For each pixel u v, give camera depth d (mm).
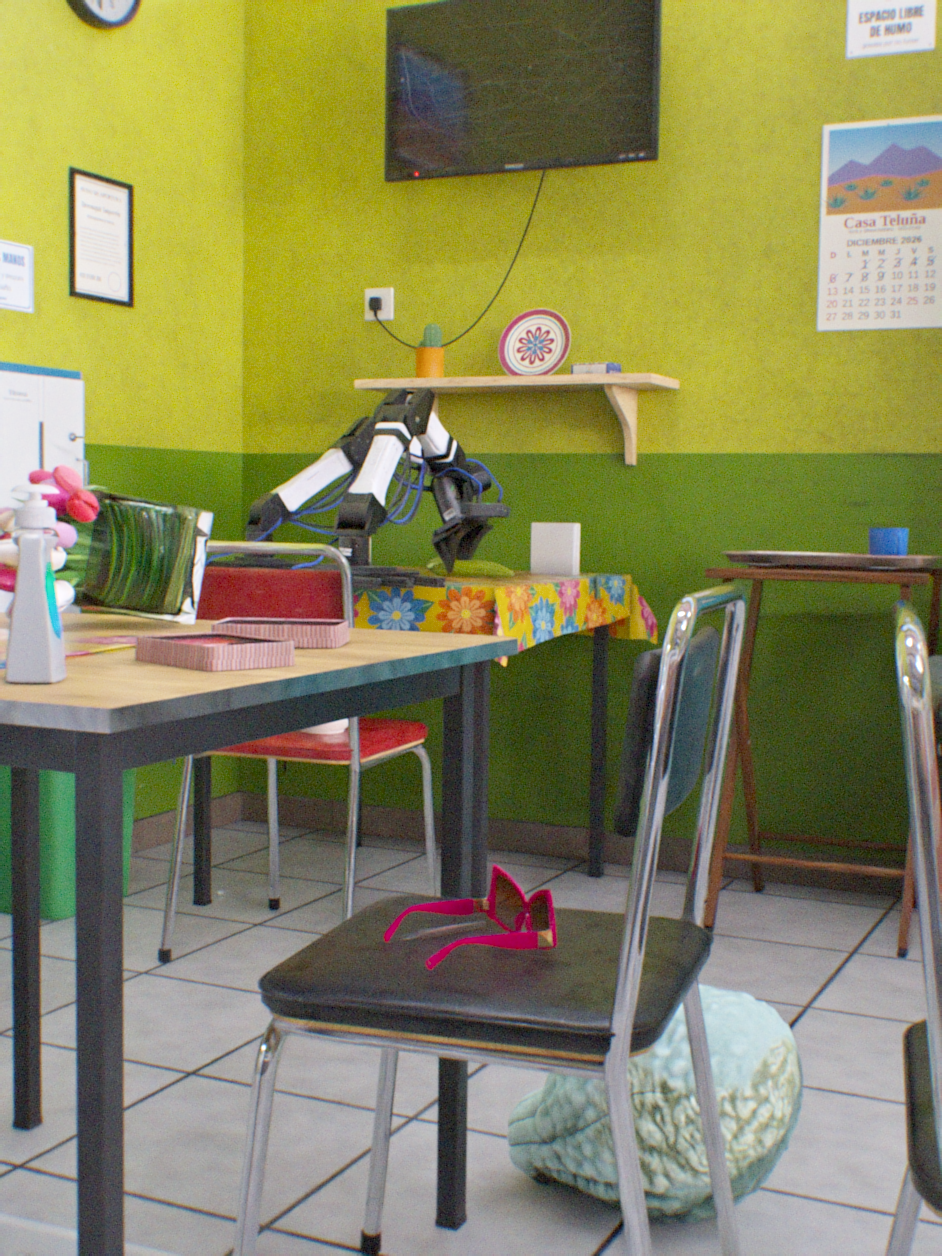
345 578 2941
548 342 4006
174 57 4085
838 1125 2340
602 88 3744
